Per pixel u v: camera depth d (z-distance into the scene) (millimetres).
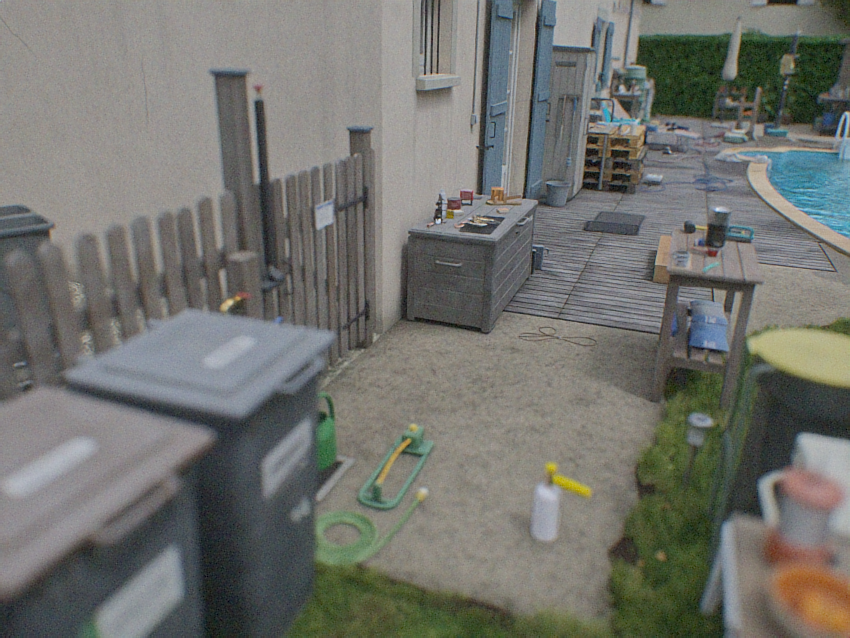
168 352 1761
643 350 4061
